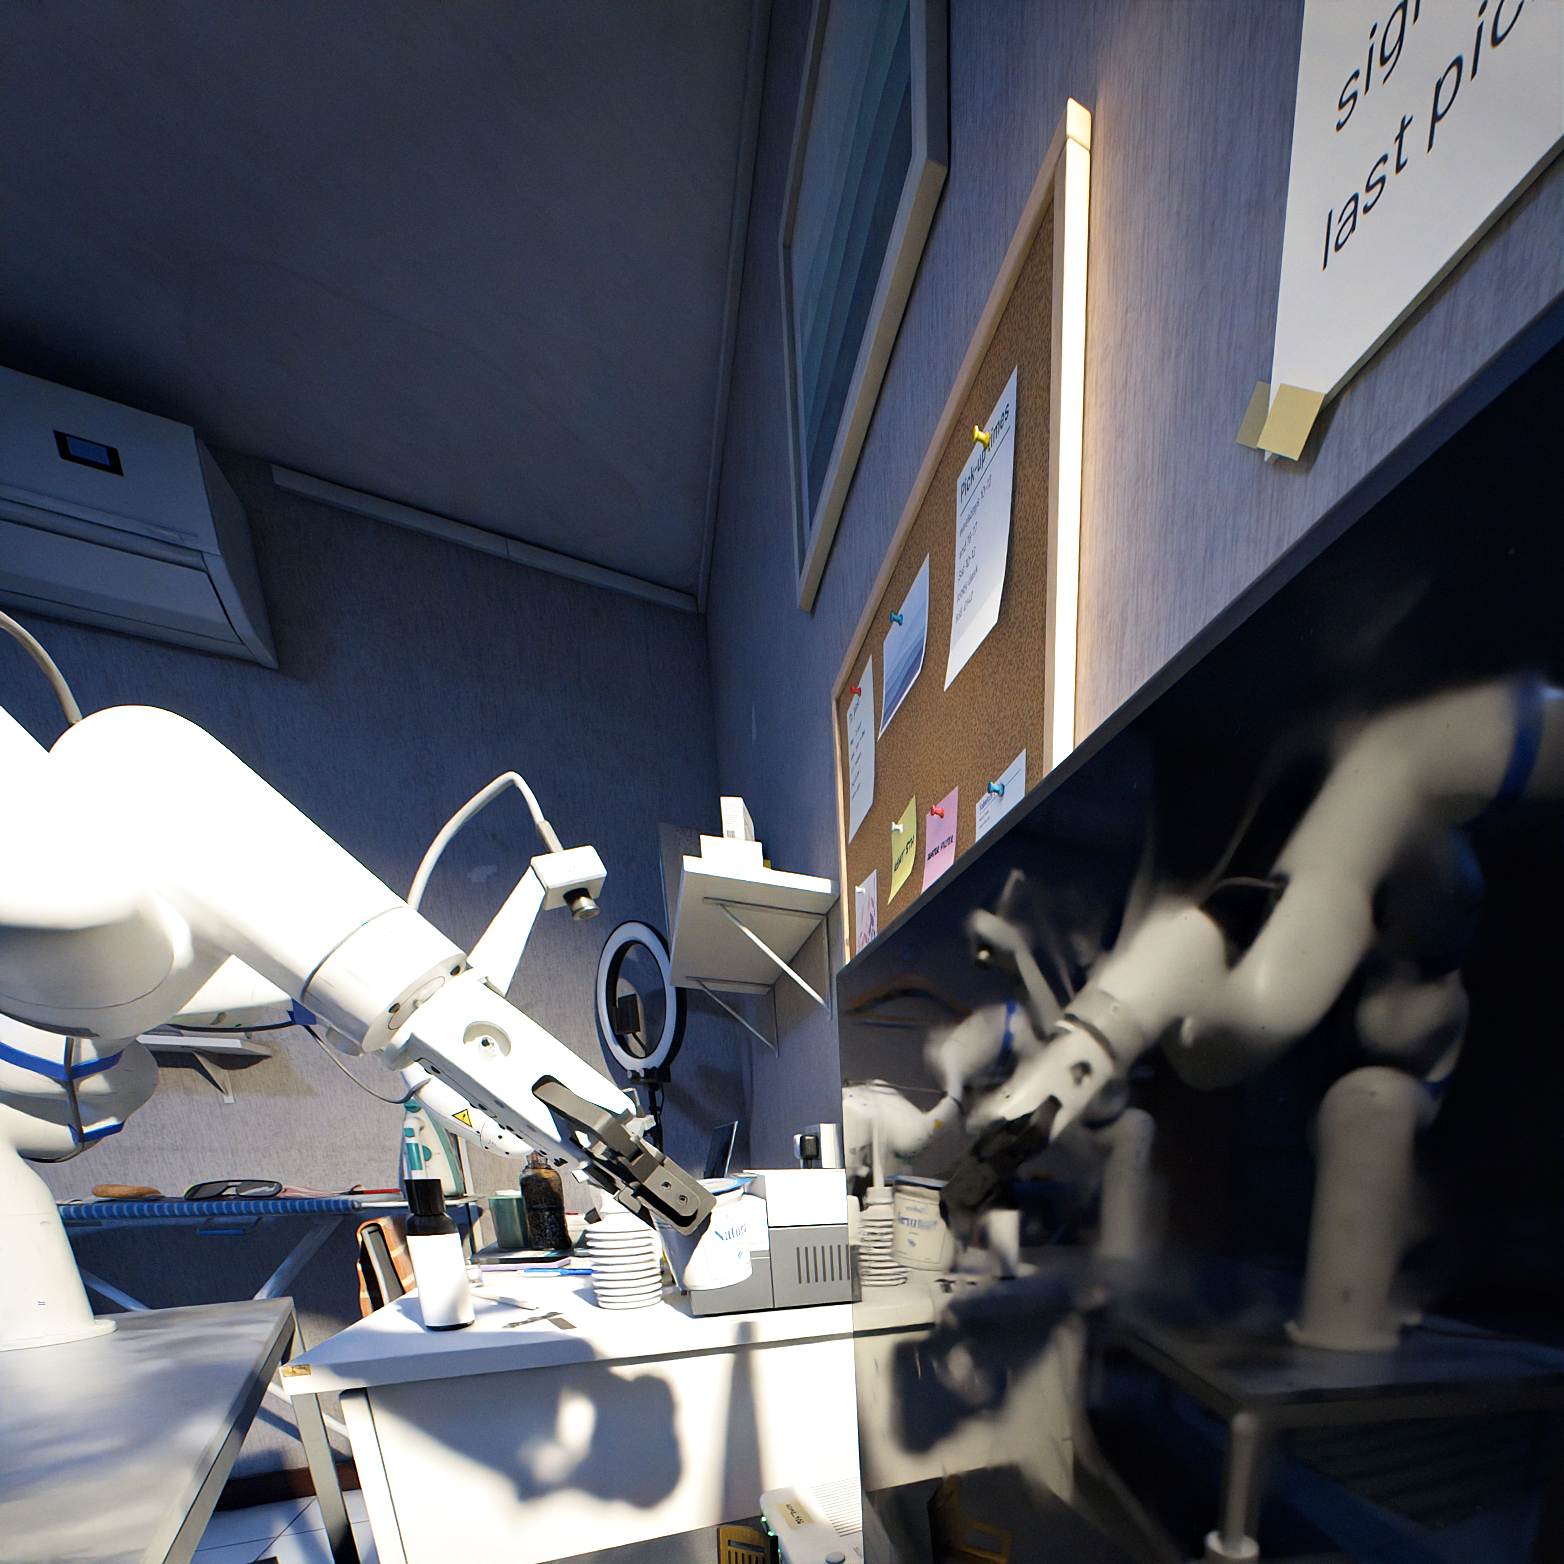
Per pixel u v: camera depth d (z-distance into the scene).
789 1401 0.750
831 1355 0.759
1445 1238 0.110
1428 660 0.103
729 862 0.920
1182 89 0.334
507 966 0.382
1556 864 0.092
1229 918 0.142
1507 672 0.094
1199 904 0.149
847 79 0.647
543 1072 0.366
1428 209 0.242
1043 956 0.206
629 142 0.987
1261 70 0.297
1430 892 0.106
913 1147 0.324
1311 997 0.127
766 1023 1.628
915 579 0.627
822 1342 0.751
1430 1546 0.118
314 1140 1.710
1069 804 0.187
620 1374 0.670
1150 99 0.351
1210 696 0.140
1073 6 0.392
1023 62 0.436
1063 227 0.396
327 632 1.531
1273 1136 0.138
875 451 0.707
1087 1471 0.215
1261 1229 0.143
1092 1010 0.187
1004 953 0.227
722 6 0.870
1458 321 0.243
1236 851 0.139
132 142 0.986
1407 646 0.106
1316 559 0.117
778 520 1.066
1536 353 0.089
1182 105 0.335
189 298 1.166
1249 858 0.136
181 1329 0.886
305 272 1.132
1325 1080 0.126
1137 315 0.374
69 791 0.246
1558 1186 0.095
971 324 0.522
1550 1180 0.096
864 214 0.645
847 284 0.699
